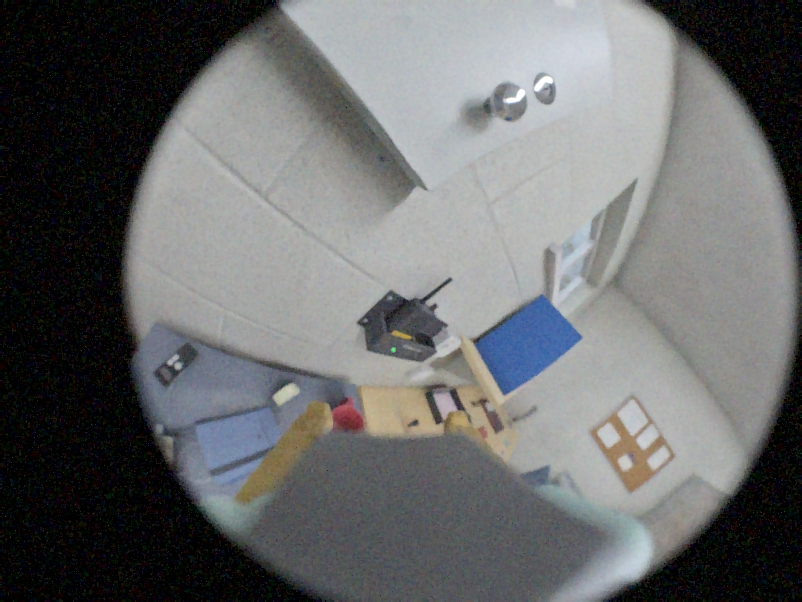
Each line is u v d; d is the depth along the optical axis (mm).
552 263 431
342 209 159
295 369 281
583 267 1104
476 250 305
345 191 147
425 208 209
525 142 189
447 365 622
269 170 84
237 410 97
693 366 641
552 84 82
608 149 244
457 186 206
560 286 1792
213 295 97
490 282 393
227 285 109
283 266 155
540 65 67
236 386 117
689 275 554
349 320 275
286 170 96
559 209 323
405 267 260
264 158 73
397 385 600
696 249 442
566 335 428
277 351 224
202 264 70
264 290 153
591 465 795
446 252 278
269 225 117
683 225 472
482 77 72
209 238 67
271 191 98
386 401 502
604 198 371
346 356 339
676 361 788
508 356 482
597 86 84
